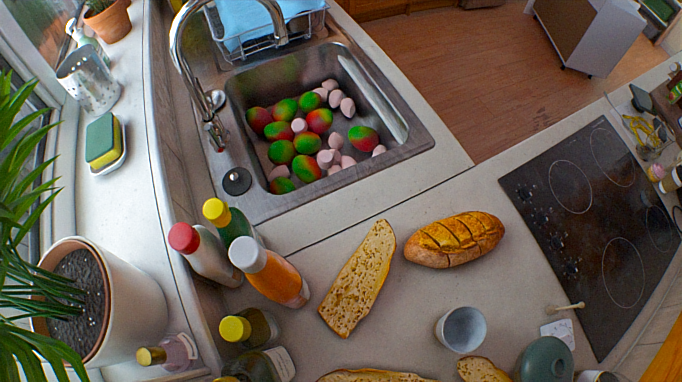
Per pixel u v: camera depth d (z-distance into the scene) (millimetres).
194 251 375
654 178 632
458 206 613
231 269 476
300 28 811
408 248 539
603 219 589
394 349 494
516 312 514
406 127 701
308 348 495
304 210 608
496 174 647
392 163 651
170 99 737
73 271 261
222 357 387
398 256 569
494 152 1751
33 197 189
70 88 419
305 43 836
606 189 626
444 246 523
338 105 919
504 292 533
